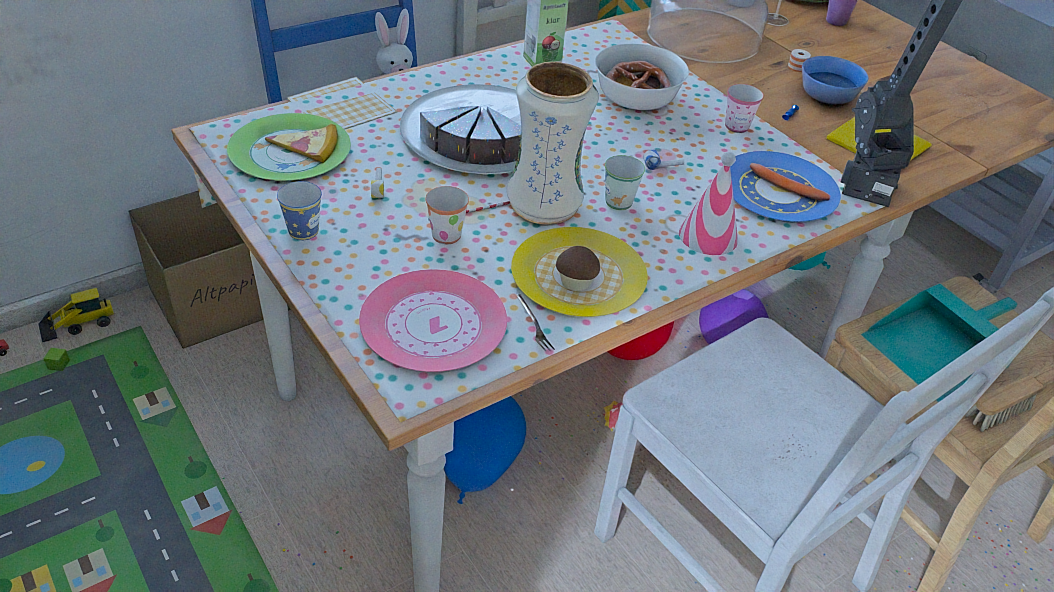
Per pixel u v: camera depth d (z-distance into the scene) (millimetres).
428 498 1574
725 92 2061
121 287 2522
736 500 1608
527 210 1636
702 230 1619
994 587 2038
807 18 2371
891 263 2862
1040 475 2281
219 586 1913
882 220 1762
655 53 2030
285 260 1545
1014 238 2571
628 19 2298
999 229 2731
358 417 2272
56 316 2412
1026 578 2062
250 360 2387
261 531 2020
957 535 1815
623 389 2399
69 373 2308
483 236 1627
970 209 2790
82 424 2195
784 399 1791
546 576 1985
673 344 2534
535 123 1524
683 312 1538
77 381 2291
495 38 2759
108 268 2480
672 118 1963
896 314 1967
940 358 1902
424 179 1741
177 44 2219
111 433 2181
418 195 1703
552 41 2043
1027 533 2146
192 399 2279
